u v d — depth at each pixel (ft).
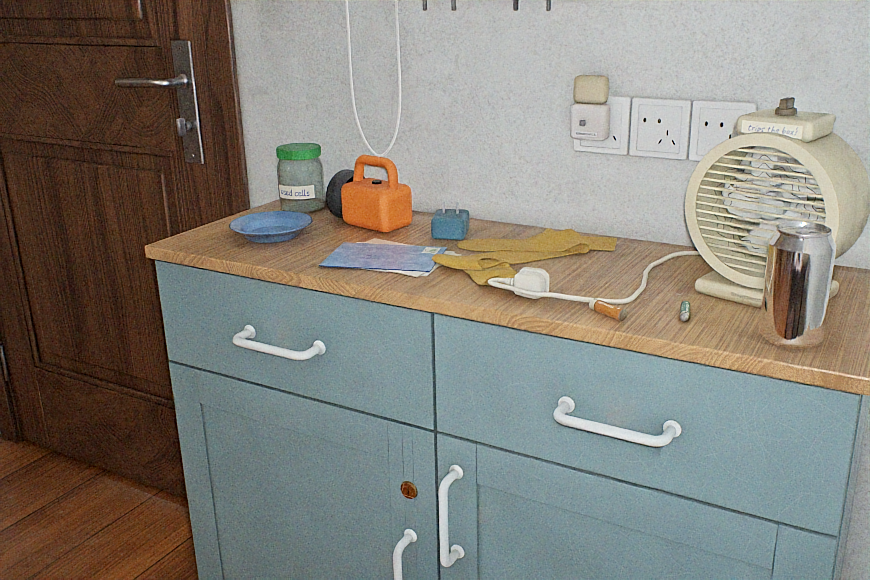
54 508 6.815
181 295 4.401
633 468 3.388
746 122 3.297
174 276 4.384
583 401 3.408
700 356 3.080
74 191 6.393
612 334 3.227
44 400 7.426
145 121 5.784
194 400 4.605
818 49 3.650
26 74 6.243
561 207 4.462
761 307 3.095
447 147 4.689
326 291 3.870
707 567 3.380
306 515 4.457
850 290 3.566
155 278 6.237
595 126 4.104
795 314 2.968
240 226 4.485
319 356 4.049
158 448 6.822
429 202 4.855
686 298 3.523
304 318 4.022
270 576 4.761
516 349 3.490
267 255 4.190
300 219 4.575
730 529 3.259
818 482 3.032
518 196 4.566
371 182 4.586
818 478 3.028
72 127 6.169
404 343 3.770
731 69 3.847
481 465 3.765
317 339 4.022
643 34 3.991
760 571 3.271
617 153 4.195
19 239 6.961
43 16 5.987
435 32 4.516
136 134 5.865
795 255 2.907
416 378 3.797
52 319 7.025
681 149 4.035
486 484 3.783
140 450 6.950
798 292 2.941
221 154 5.466
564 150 4.358
